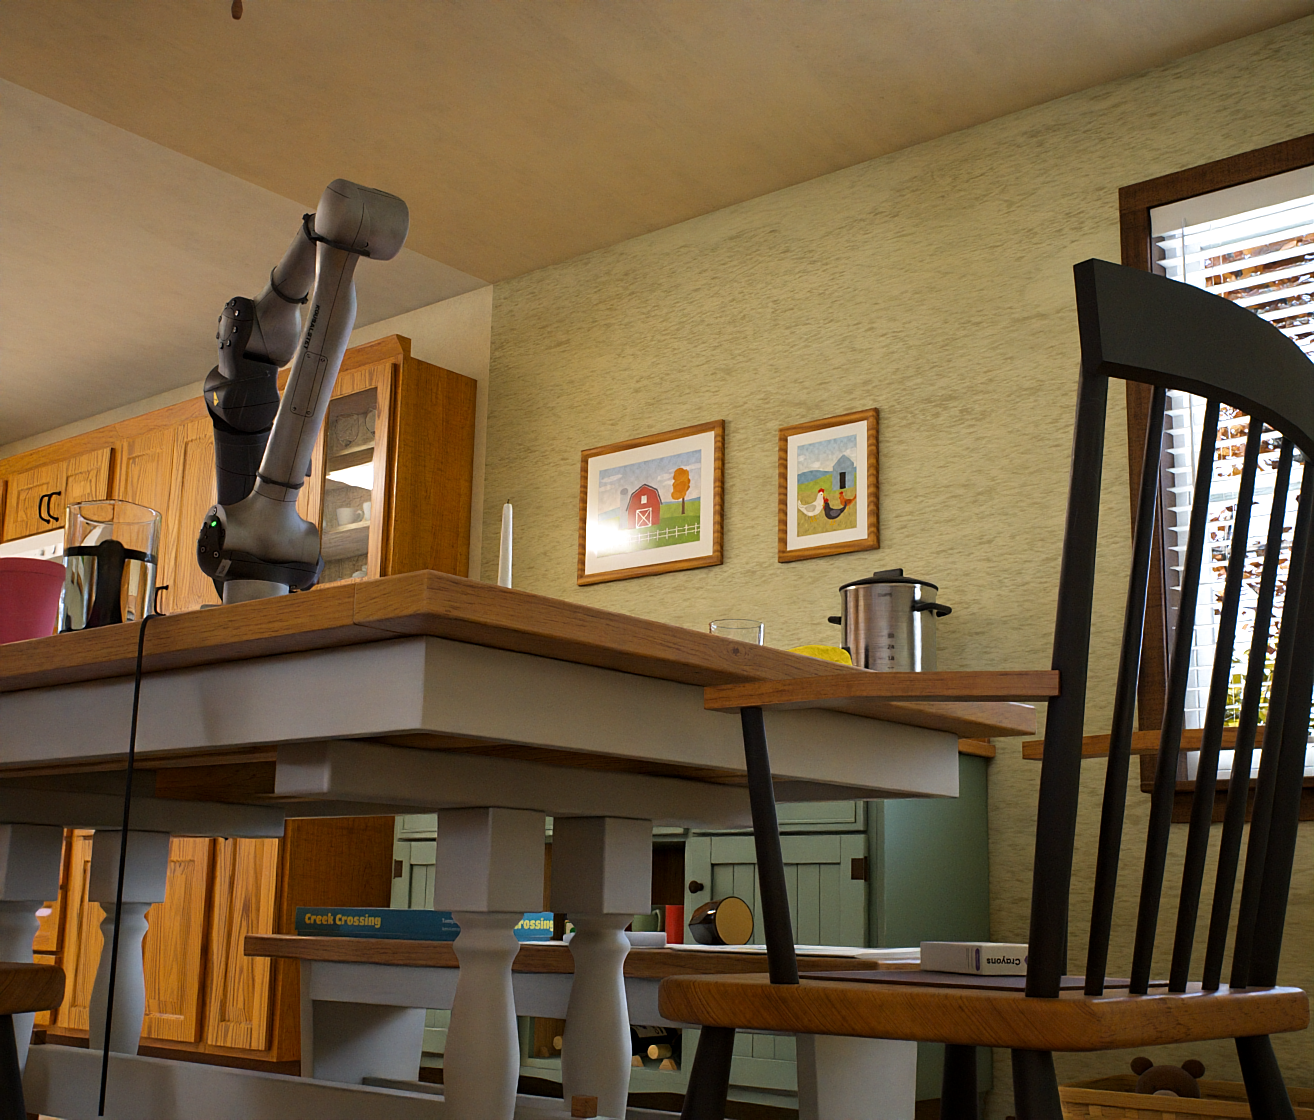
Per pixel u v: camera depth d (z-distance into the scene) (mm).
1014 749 3648
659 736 1473
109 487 5773
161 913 4613
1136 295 1186
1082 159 3784
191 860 4563
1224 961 3268
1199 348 1227
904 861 3365
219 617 1349
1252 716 1334
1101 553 3589
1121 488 3583
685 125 4026
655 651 1373
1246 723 1335
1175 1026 1203
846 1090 2071
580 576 4598
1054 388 3733
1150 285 1199
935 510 3888
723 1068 1334
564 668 1386
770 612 4160
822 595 4062
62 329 5565
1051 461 3707
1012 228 3877
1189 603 1243
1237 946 1371
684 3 3483
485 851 1597
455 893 1615
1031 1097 1127
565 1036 1725
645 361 4596
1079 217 3764
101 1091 1312
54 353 5813
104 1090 1313
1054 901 1142
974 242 3941
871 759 1741
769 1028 1260
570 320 4825
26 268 5030
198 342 5667
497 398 4980
